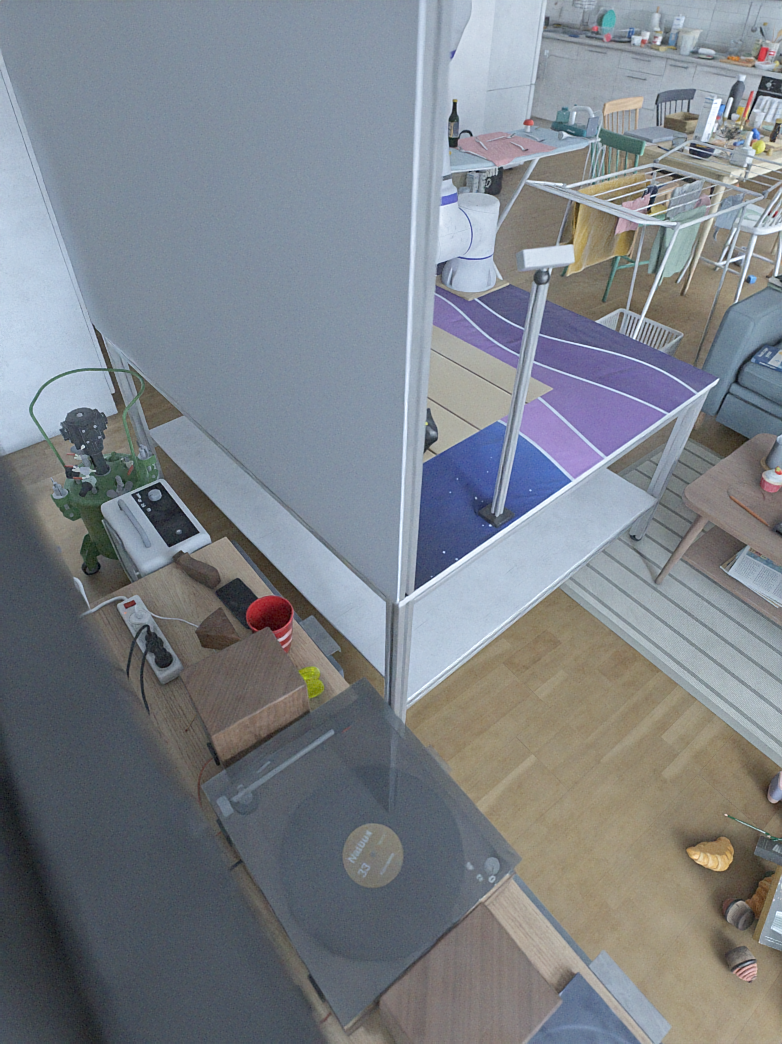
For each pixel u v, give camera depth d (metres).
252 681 1.066
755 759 1.718
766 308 2.388
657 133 3.697
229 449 1.551
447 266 2.190
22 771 0.140
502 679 1.897
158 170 1.127
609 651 1.971
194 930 0.118
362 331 0.876
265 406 1.257
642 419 1.664
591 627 2.037
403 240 0.725
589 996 0.940
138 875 0.125
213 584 1.507
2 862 0.237
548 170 5.650
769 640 1.997
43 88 1.378
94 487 1.902
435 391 1.745
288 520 2.045
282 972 0.120
